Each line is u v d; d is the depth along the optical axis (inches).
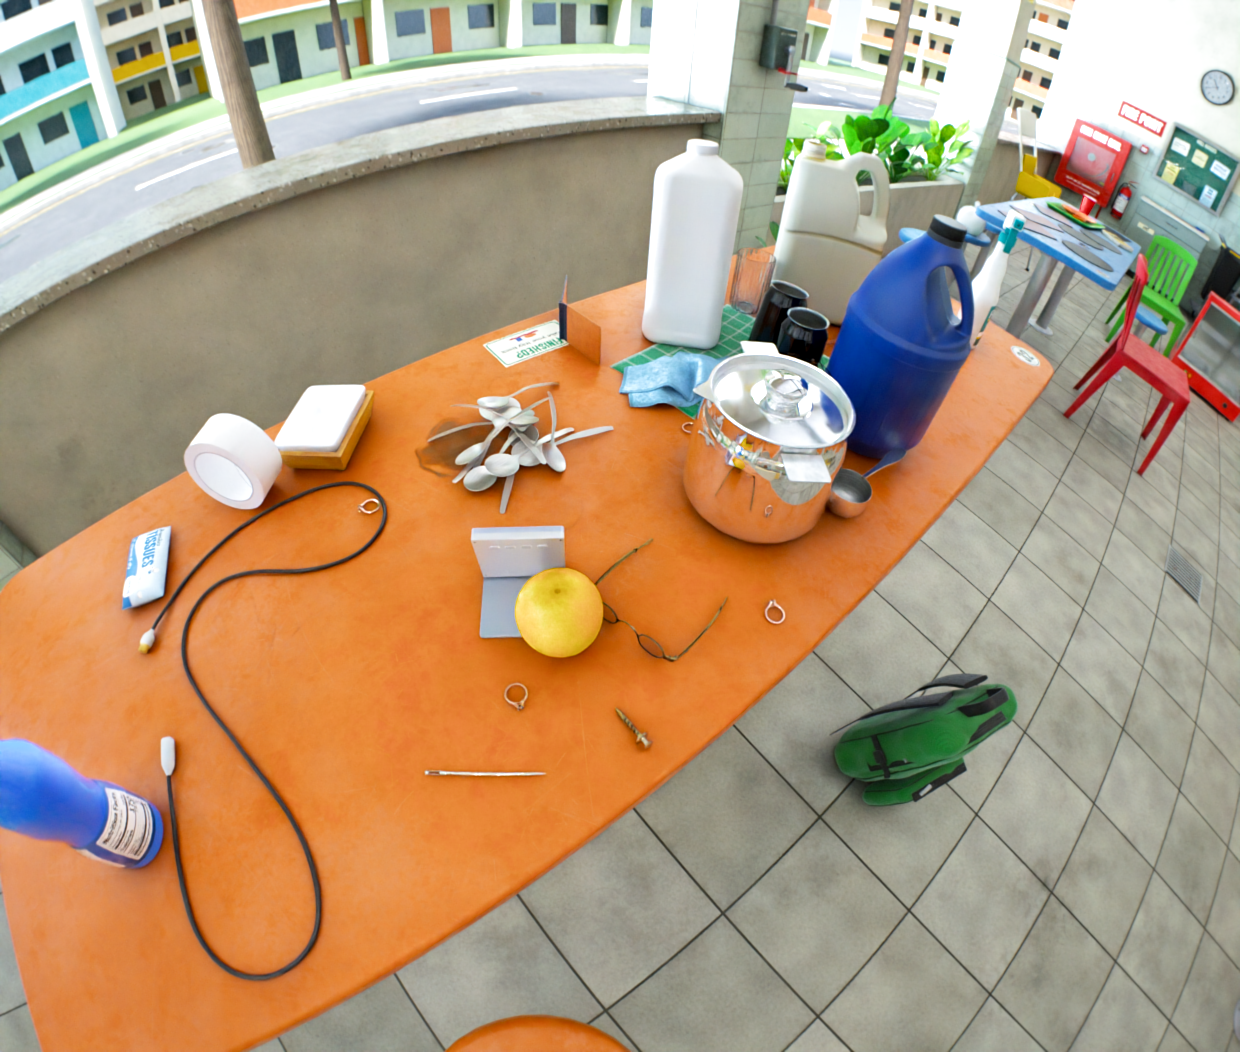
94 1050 8.40
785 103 66.60
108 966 10.36
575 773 16.19
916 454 26.18
